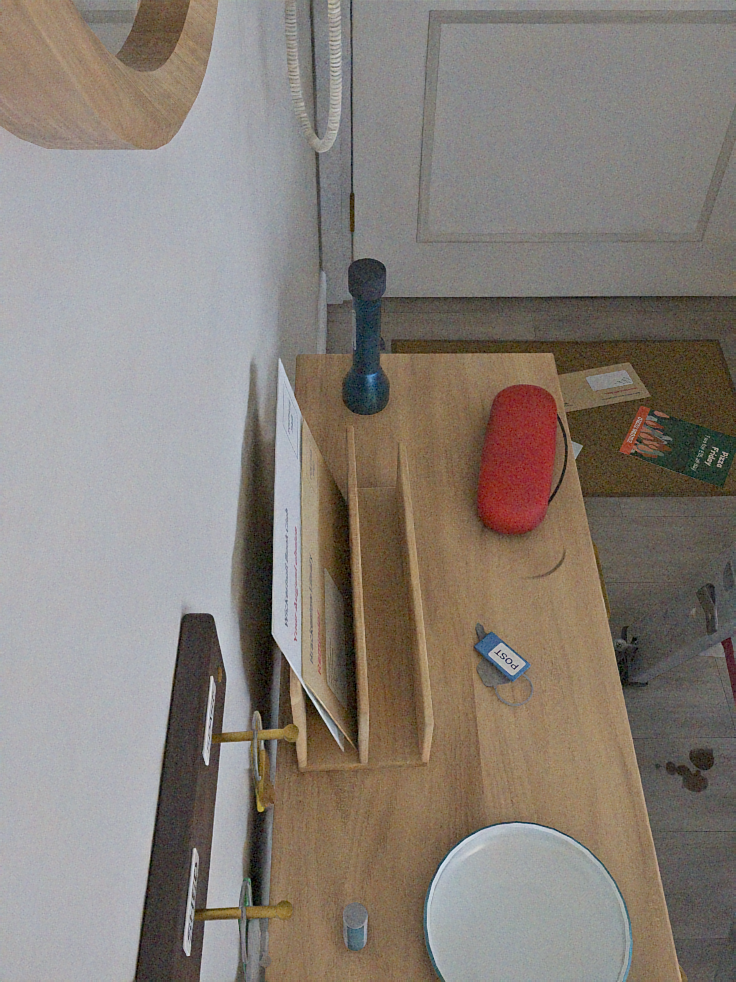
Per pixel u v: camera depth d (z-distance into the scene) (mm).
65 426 242
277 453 628
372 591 747
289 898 606
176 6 308
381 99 1864
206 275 479
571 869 606
